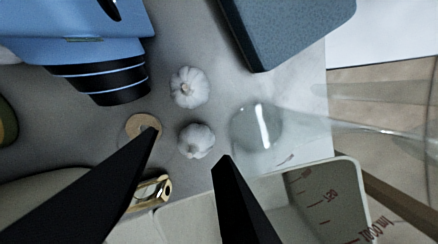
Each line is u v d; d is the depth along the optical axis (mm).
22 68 184
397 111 1197
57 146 213
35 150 213
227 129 217
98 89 130
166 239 331
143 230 319
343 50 287
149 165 229
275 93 204
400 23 281
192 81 152
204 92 164
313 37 137
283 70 195
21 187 190
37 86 190
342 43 284
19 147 211
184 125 212
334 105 1163
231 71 192
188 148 172
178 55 183
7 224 155
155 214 309
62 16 76
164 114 206
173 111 205
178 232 377
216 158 232
